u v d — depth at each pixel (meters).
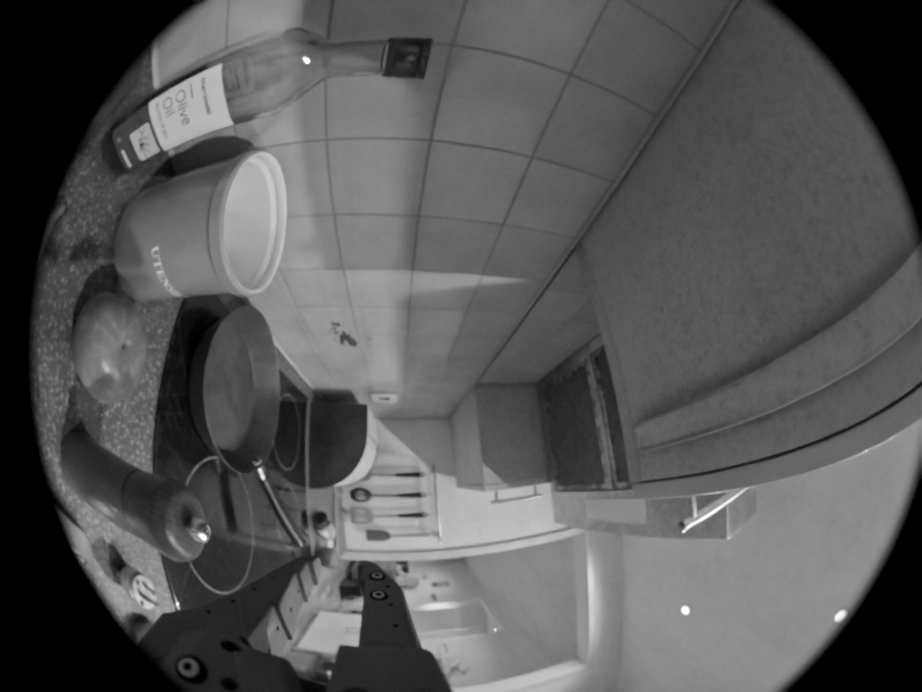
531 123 0.213
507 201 0.304
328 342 0.569
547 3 0.096
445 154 0.241
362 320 0.508
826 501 0.322
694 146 0.166
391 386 0.866
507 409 0.908
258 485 0.393
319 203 0.266
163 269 0.121
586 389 0.699
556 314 0.555
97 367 0.060
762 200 0.119
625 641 0.976
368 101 0.173
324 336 0.544
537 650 1.835
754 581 0.475
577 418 0.731
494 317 0.547
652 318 0.251
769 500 0.562
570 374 0.770
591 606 1.095
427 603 3.258
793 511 0.445
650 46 0.116
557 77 0.166
